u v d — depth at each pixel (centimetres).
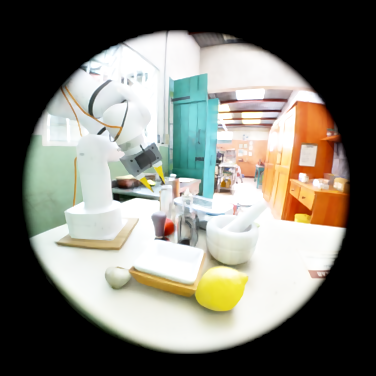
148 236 42.1
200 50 232.8
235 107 526.1
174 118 170.7
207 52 229.5
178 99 160.6
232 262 29.1
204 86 146.8
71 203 79.3
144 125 37.0
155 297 22.8
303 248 35.8
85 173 35.0
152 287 24.8
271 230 46.6
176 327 17.9
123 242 37.3
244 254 28.2
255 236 28.6
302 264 29.7
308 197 126.8
